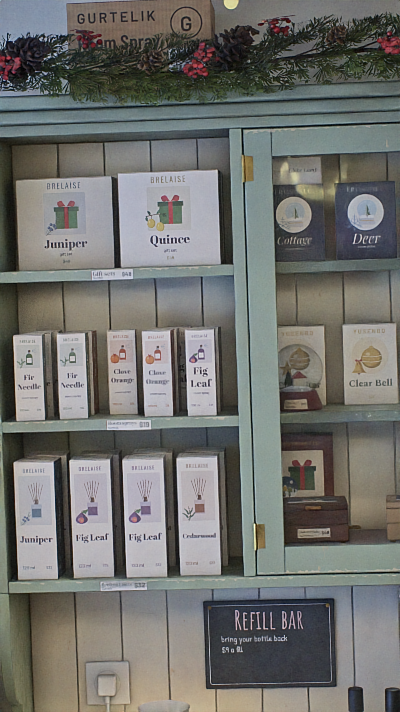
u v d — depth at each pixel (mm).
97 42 3125
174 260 3192
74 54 3149
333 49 3061
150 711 3323
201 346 3190
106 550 3230
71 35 3163
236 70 3088
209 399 3194
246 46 3076
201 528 3216
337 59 3372
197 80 3205
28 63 3085
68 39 3134
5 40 3161
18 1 3404
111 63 3117
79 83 3112
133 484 3210
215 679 3421
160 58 3074
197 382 3194
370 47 3367
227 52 3057
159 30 3203
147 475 3208
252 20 3378
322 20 3370
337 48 3057
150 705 3328
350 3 3365
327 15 3369
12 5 3405
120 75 3114
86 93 3108
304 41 3374
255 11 3377
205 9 3196
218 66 3114
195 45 3133
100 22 3209
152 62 3073
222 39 3384
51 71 3126
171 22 3201
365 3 3363
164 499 3210
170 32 3202
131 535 3216
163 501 3210
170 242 3191
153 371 3210
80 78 3113
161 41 3110
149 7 3202
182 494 3214
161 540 3214
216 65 3123
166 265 3194
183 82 3099
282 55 3378
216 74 3097
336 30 3063
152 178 3187
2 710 3487
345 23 3142
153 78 3105
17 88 3085
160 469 3207
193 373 3193
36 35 3145
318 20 3122
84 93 3099
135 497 3212
